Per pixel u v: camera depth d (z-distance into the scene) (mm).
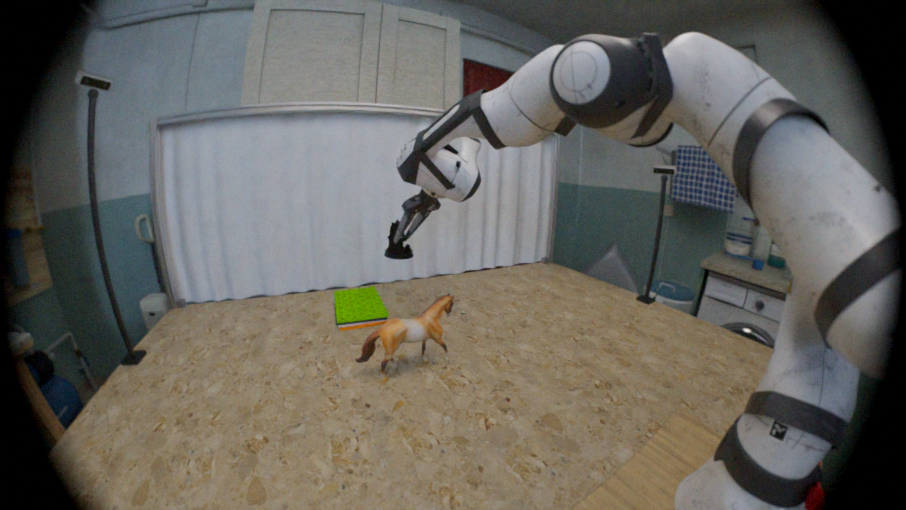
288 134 821
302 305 854
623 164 1879
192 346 534
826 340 89
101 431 204
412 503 279
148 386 355
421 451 369
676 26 1164
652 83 191
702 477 193
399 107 923
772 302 700
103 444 186
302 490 270
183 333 579
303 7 738
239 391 432
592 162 2144
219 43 922
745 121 138
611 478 278
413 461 349
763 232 1001
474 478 322
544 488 296
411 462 347
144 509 142
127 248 924
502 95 377
